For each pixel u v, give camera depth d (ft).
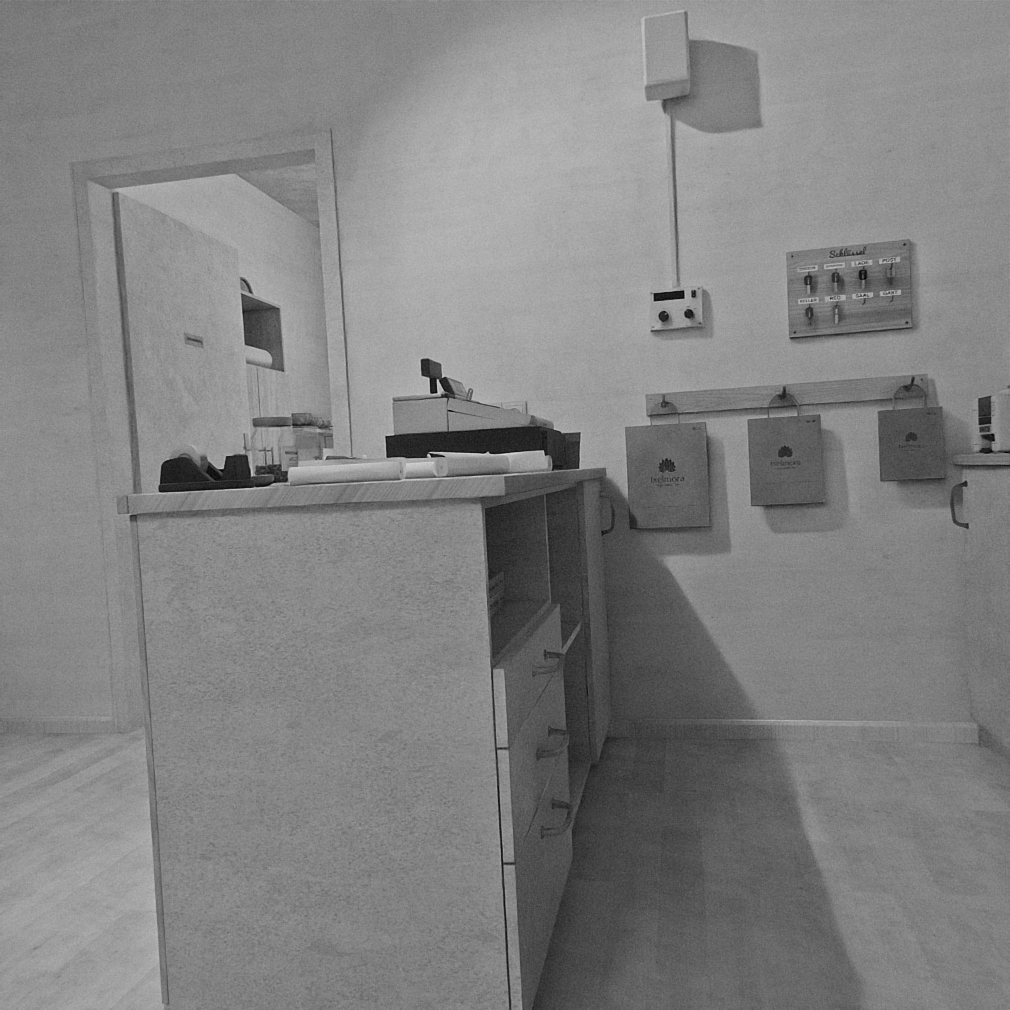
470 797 4.155
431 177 9.708
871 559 8.985
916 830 6.883
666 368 9.299
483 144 9.569
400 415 6.898
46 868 7.065
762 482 9.007
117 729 10.854
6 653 11.177
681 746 9.159
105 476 10.695
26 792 8.897
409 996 4.274
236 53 10.096
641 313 9.321
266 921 4.411
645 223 9.262
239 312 13.996
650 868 6.453
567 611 7.808
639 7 9.157
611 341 9.402
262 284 19.381
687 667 9.428
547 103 9.404
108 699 10.914
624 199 9.293
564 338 9.504
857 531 8.997
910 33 8.650
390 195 9.816
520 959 4.163
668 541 9.395
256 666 4.347
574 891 6.166
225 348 13.509
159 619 4.443
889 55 8.698
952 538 8.818
